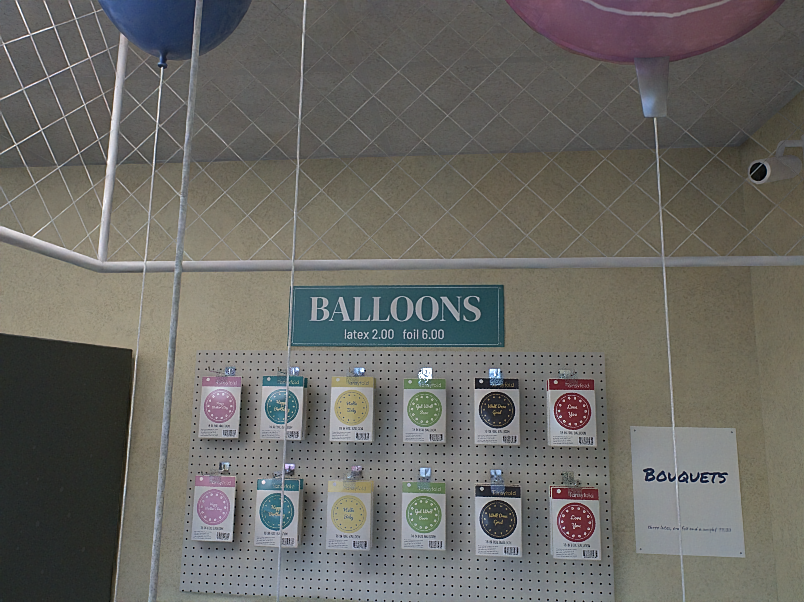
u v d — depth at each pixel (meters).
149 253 1.969
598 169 1.856
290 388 1.714
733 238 1.778
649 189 1.829
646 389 1.732
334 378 1.705
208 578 1.754
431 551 1.701
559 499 1.587
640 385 1.736
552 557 1.664
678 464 1.685
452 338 1.812
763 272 1.678
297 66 1.407
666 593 1.637
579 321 1.785
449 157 1.915
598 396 1.724
